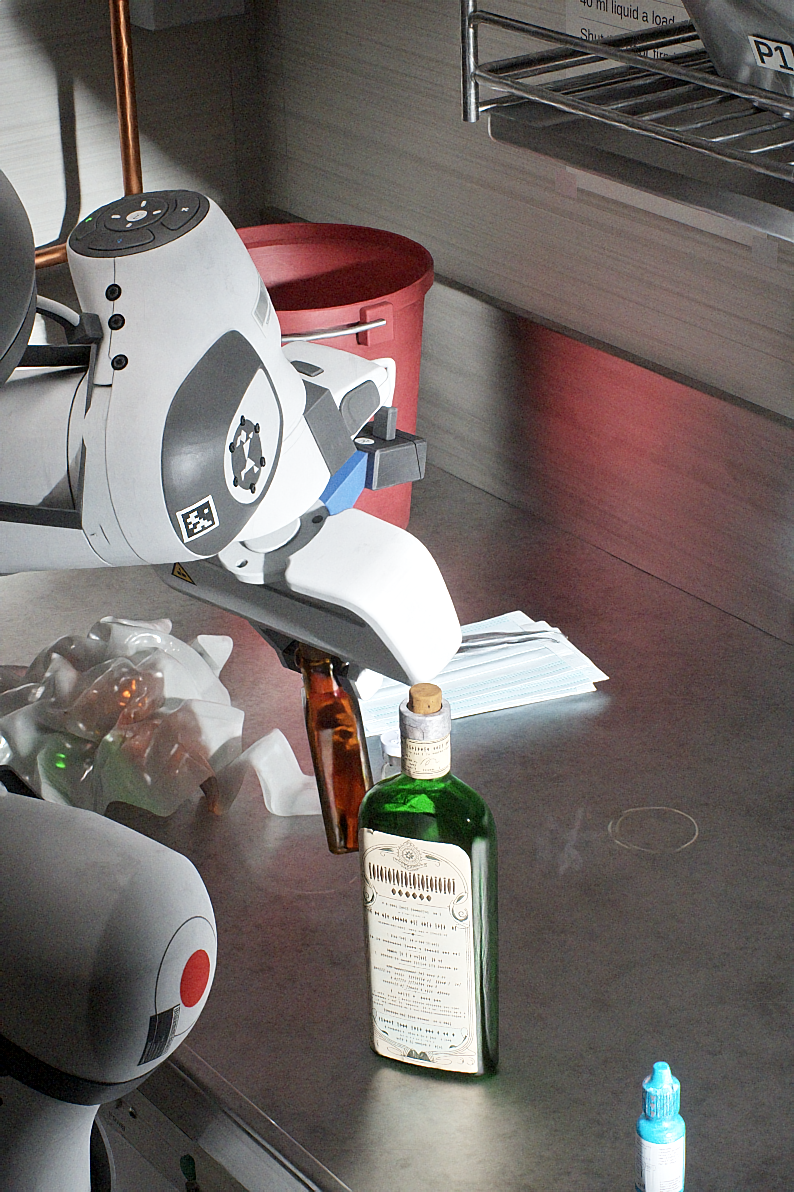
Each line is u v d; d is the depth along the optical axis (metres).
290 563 1.346
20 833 1.040
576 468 1.974
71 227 2.160
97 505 1.193
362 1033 1.423
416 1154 1.327
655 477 1.897
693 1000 1.441
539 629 1.820
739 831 1.602
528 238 1.967
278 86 2.194
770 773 1.664
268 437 1.236
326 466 1.336
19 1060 1.030
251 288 1.257
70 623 1.893
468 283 2.047
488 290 2.028
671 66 1.319
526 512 2.045
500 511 2.049
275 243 2.037
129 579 1.957
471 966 1.350
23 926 1.015
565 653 1.789
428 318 2.081
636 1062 1.391
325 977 1.473
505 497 2.062
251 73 2.212
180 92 2.178
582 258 1.920
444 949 1.349
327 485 1.396
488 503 2.063
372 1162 1.322
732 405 1.805
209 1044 1.418
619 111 1.517
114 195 2.174
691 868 1.565
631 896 1.539
